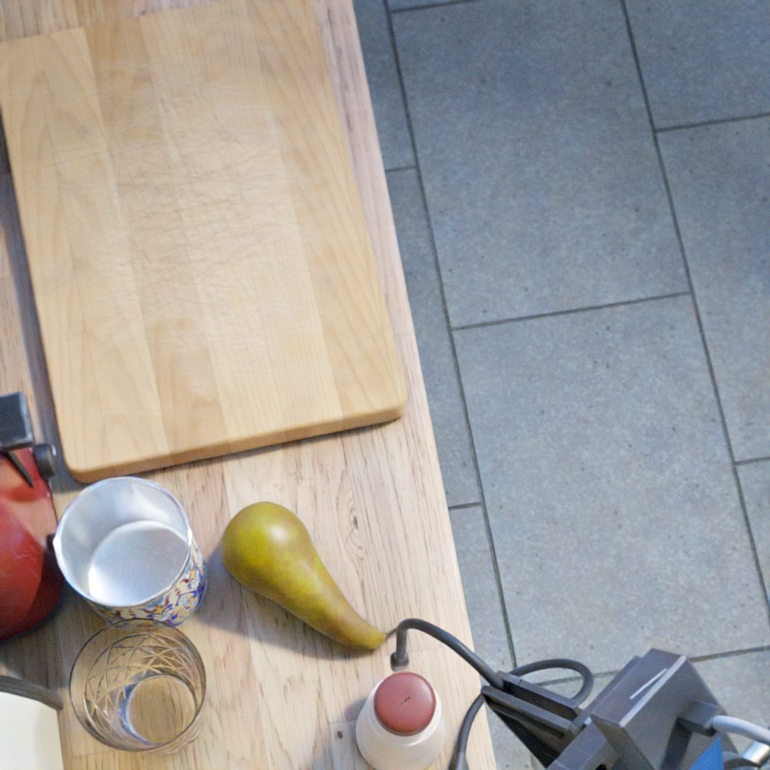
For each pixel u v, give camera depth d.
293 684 0.804
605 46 1.942
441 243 1.874
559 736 0.580
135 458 0.813
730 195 1.889
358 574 0.819
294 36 0.876
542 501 1.790
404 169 1.903
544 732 0.591
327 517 0.827
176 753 0.795
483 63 1.936
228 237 0.844
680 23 1.949
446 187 1.893
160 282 0.838
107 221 0.847
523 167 1.899
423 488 0.831
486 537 1.779
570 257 1.868
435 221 1.881
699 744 0.476
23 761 0.726
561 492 1.793
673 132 1.911
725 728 0.445
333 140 0.859
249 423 0.817
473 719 0.793
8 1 0.908
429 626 0.633
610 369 1.831
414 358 0.850
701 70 1.932
